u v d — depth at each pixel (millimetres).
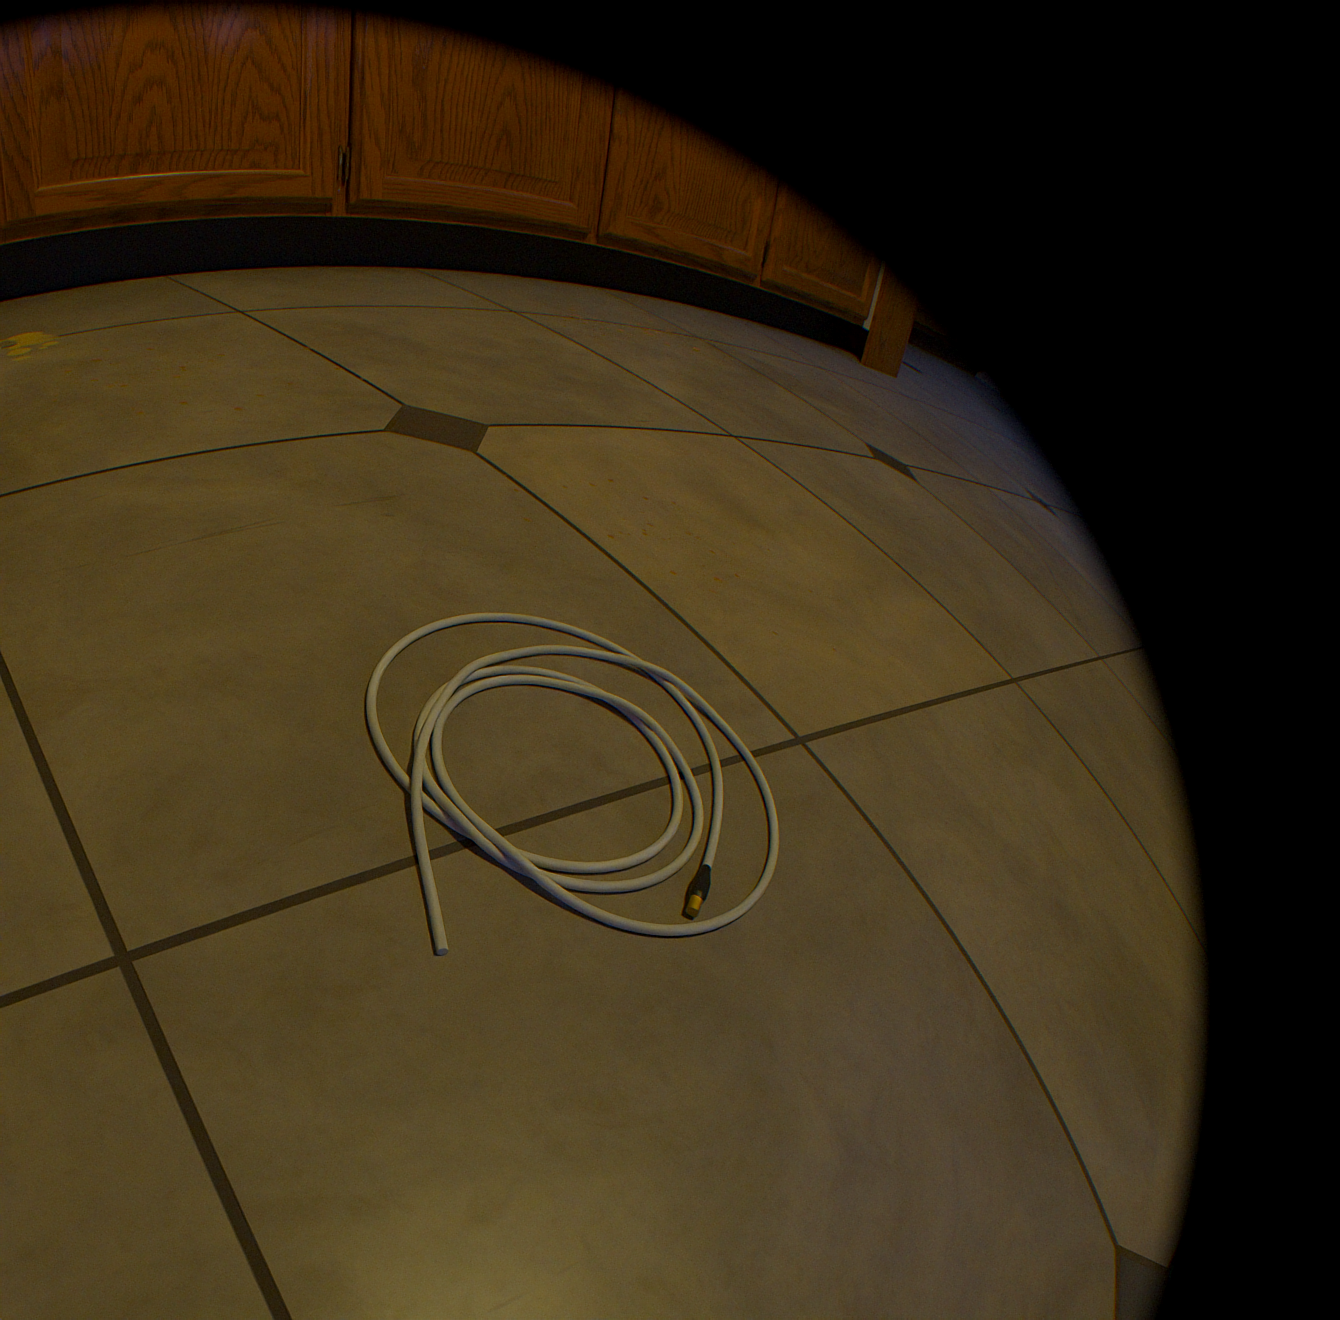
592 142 743
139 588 473
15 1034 328
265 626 452
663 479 592
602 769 399
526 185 823
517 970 340
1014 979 337
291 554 492
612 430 645
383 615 459
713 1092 311
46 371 693
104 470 559
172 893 360
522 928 350
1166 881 386
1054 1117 294
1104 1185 272
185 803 385
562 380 716
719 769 396
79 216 754
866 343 1144
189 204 779
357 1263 284
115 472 556
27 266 854
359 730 409
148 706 418
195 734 407
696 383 786
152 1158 303
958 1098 304
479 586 478
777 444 699
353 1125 309
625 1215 288
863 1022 326
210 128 678
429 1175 299
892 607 523
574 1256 282
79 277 895
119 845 373
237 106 654
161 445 581
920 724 441
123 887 362
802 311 1153
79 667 435
